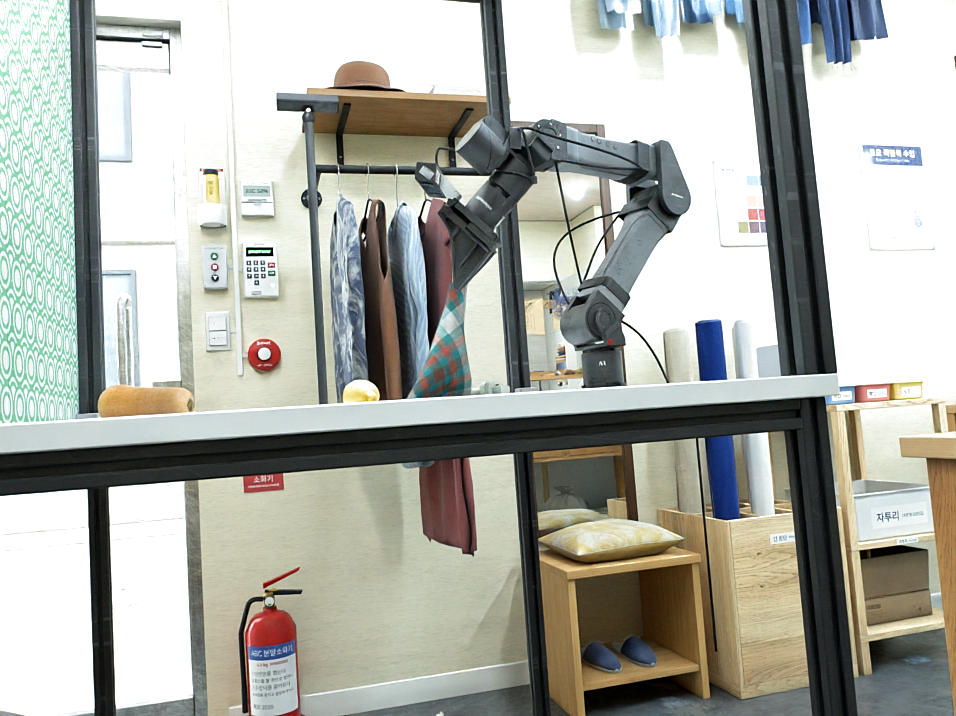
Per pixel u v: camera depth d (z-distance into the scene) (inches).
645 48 114.75
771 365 32.83
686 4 114.73
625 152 49.35
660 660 94.19
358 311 77.83
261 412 24.91
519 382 65.22
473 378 102.73
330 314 98.56
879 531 98.34
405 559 98.03
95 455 23.82
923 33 129.47
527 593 63.59
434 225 85.71
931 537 99.28
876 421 119.16
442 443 27.11
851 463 117.19
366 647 95.70
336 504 96.44
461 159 105.32
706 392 29.40
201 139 96.44
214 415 24.51
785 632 92.30
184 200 97.08
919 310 123.47
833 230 120.53
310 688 93.48
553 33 110.94
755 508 97.32
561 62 110.82
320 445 25.72
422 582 98.31
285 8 100.91
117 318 92.32
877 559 99.67
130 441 23.77
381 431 26.29
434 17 106.32
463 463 80.76
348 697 94.30
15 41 43.57
